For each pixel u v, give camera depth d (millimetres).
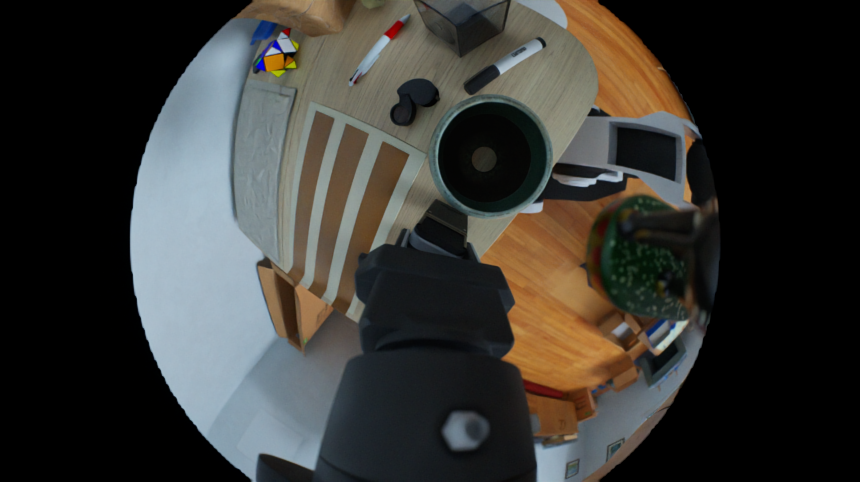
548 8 175
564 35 107
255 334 873
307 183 306
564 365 1448
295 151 283
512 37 136
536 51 132
